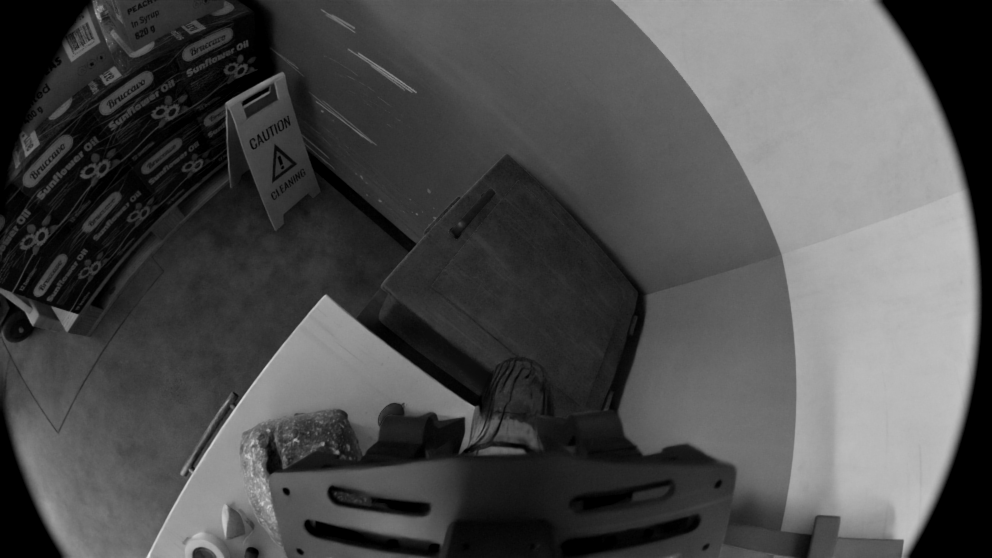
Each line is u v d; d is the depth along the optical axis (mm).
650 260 694
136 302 699
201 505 210
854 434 189
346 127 860
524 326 514
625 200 608
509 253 535
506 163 597
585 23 362
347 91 726
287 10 530
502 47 464
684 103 384
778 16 187
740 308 491
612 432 104
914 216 185
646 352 652
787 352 352
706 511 62
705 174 457
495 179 570
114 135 354
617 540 76
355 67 641
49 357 408
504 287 512
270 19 569
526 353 503
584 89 463
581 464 67
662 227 604
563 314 565
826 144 265
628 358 689
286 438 239
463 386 770
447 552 53
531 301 534
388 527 67
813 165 304
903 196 196
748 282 506
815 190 328
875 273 247
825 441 223
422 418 116
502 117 599
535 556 51
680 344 579
